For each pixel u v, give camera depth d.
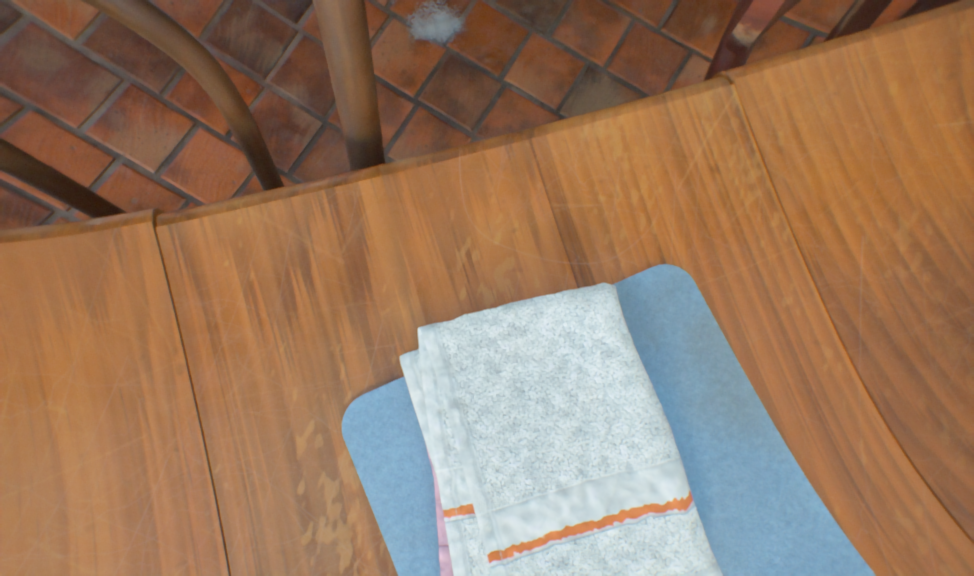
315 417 0.342
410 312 0.358
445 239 0.369
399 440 0.340
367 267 0.361
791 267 0.382
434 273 0.364
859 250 0.387
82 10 1.191
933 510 0.359
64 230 0.356
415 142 1.198
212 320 0.348
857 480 0.359
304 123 1.186
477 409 0.320
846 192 0.394
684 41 1.285
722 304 0.374
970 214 0.394
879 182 0.396
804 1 1.313
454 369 0.323
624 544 0.312
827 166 0.397
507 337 0.328
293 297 0.354
